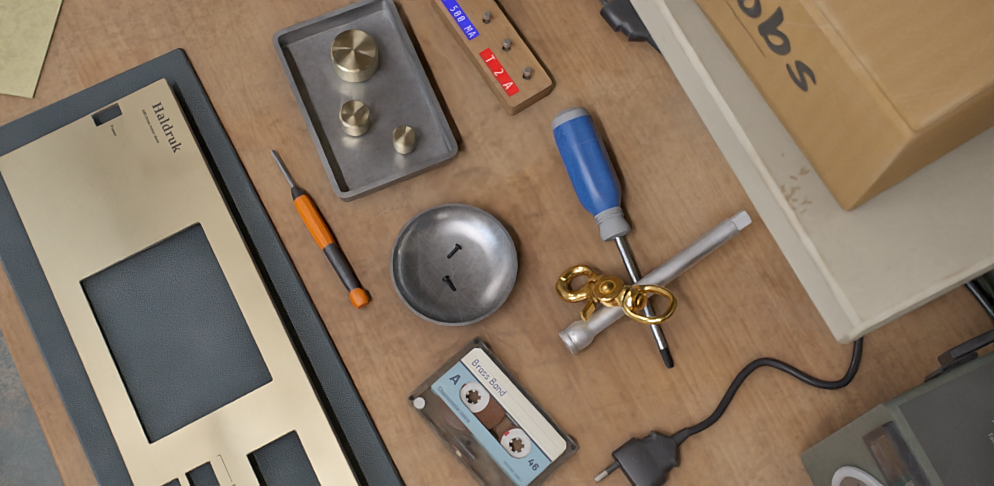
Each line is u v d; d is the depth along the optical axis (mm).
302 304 876
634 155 925
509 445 856
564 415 863
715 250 904
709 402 869
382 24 952
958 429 680
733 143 417
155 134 898
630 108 937
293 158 917
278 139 921
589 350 878
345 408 855
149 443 842
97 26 945
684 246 904
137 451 838
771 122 412
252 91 933
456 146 904
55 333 865
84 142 900
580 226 907
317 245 897
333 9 956
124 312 871
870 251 399
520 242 902
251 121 925
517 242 902
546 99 938
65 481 841
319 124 925
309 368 862
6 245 884
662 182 919
